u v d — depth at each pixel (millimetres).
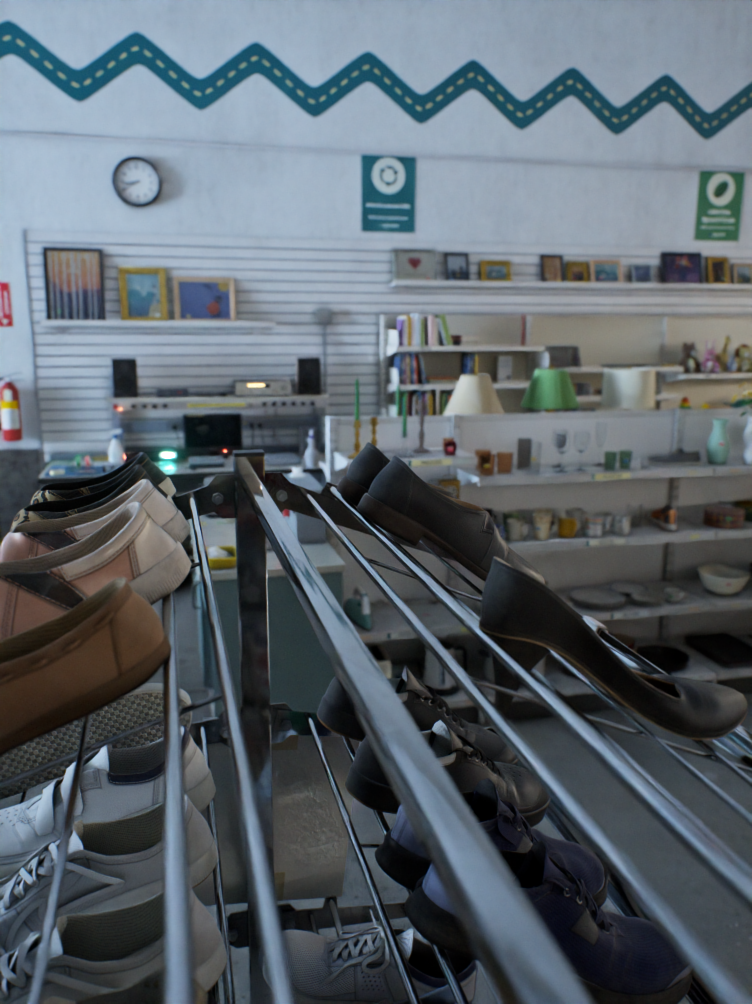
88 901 757
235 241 6156
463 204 6519
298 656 3585
